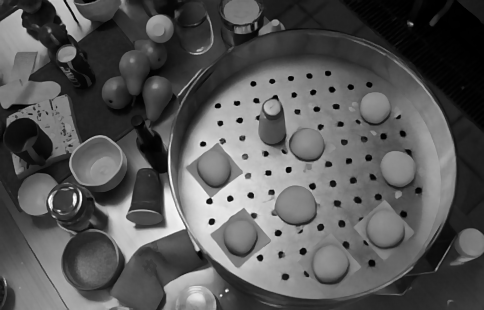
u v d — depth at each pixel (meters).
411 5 2.237
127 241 1.047
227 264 0.869
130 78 1.093
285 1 2.243
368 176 0.914
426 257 0.794
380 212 0.864
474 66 2.157
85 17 1.212
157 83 1.100
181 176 0.937
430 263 0.801
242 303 0.984
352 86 1.089
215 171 0.901
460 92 2.016
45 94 1.191
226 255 0.874
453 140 0.837
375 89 0.981
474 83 2.157
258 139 0.956
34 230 1.068
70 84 1.200
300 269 0.857
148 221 1.057
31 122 1.056
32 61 1.236
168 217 1.061
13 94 1.189
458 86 2.027
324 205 0.898
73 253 1.011
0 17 2.072
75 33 1.263
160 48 1.151
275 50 0.999
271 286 0.850
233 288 0.996
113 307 0.898
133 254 0.978
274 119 0.865
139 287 0.954
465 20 2.150
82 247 1.026
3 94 1.192
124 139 1.138
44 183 1.082
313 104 0.977
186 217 0.906
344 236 0.874
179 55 1.216
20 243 1.059
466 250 0.936
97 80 1.199
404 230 0.871
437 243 0.803
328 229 0.881
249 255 0.872
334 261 0.830
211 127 0.971
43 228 1.069
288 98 0.985
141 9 1.278
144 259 0.989
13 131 1.059
